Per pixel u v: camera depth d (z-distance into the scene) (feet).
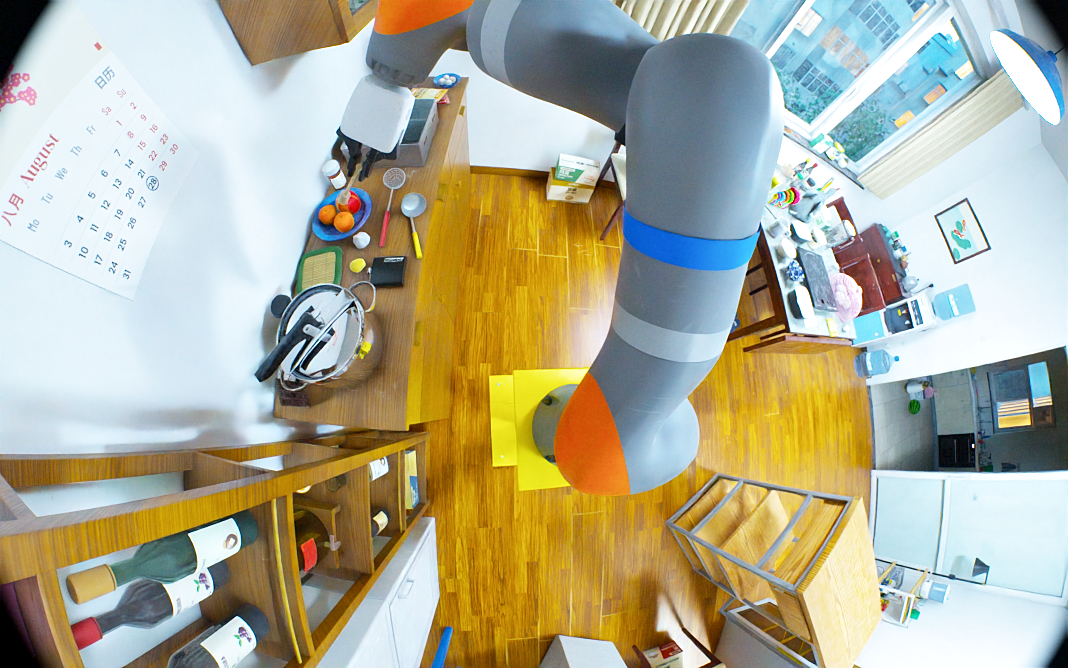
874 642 2.475
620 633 4.218
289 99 1.569
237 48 0.840
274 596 0.909
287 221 2.030
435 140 2.898
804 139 4.311
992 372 5.347
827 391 6.567
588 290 5.848
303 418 2.002
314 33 0.998
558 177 5.563
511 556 4.391
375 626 1.575
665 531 4.909
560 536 4.616
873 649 2.318
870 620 1.854
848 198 5.329
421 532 3.647
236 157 1.251
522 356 5.301
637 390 0.961
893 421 7.172
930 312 4.429
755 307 6.638
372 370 2.079
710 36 0.352
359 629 1.462
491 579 4.219
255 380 1.779
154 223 0.749
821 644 1.704
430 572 3.624
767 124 0.373
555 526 4.650
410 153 2.567
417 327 2.457
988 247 2.611
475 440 4.809
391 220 2.563
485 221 5.855
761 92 0.344
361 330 1.783
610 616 4.305
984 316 2.969
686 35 0.382
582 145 5.379
